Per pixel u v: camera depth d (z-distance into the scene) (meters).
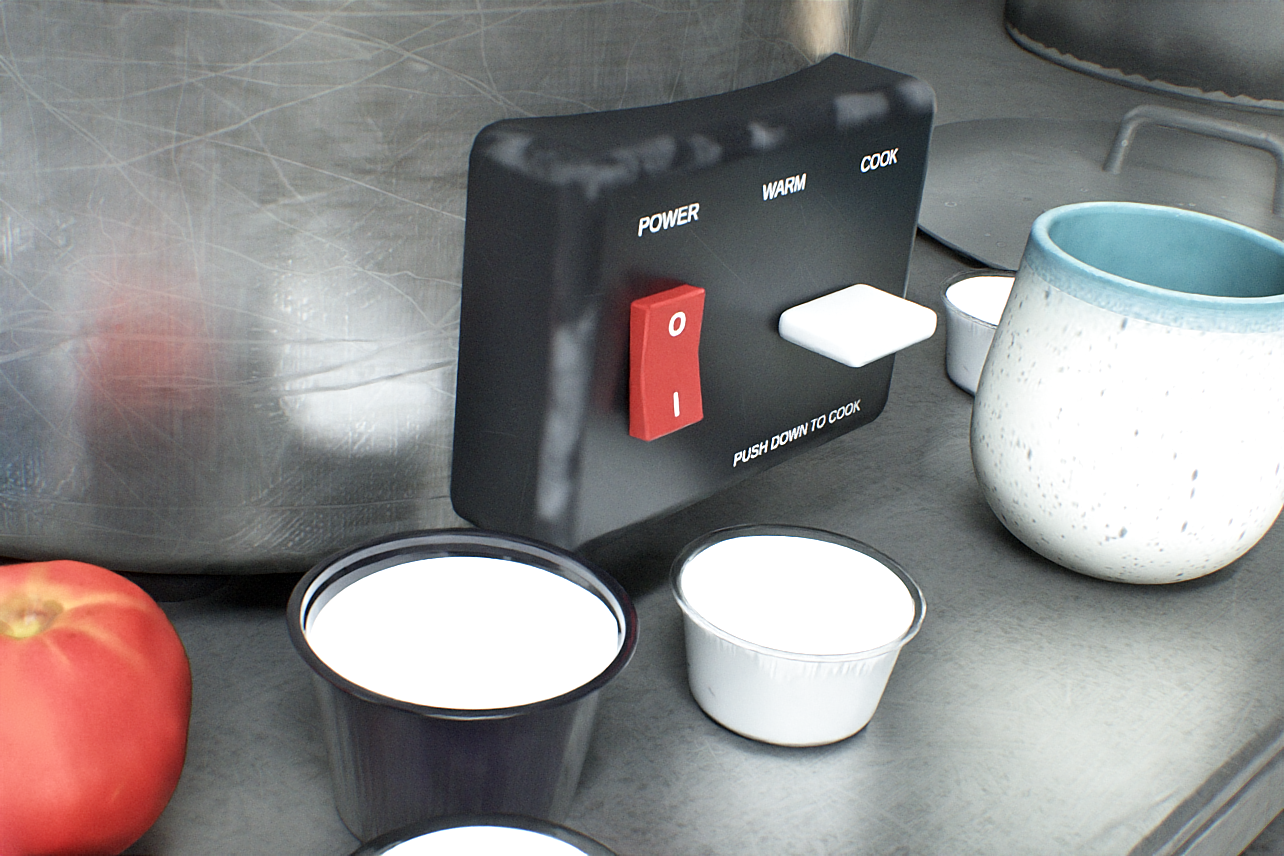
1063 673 0.468
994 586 0.506
